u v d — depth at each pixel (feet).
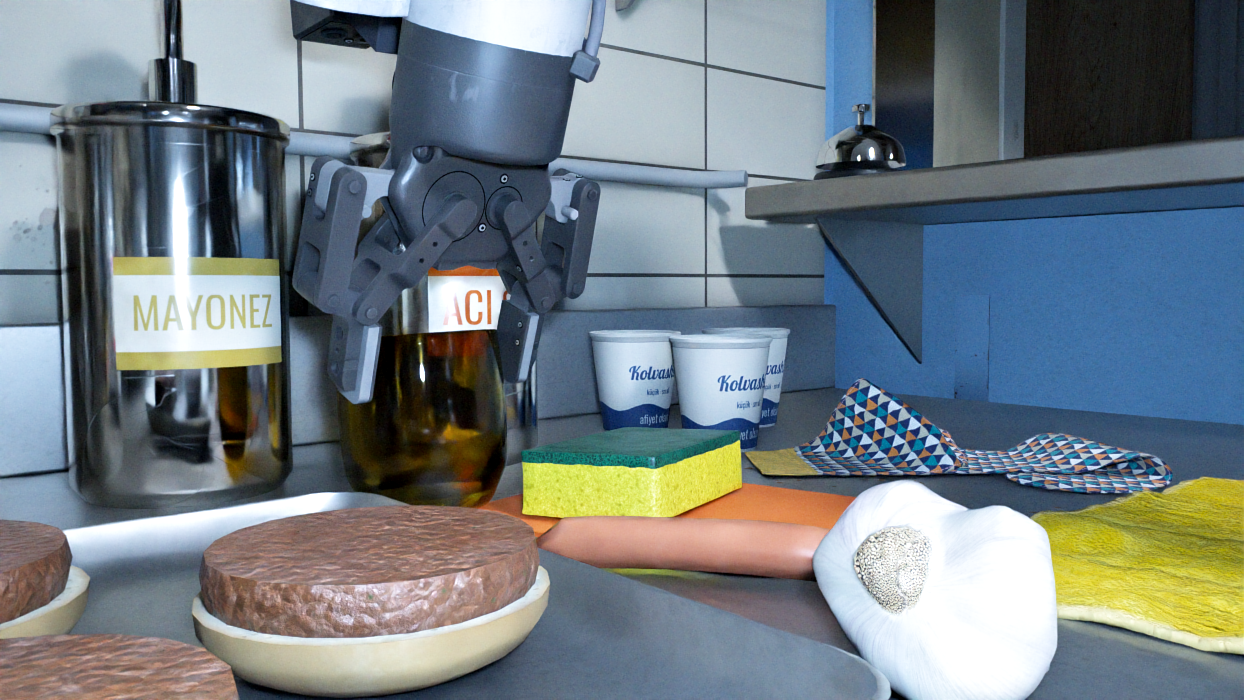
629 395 2.422
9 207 1.953
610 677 0.891
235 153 1.666
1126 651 0.983
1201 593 1.129
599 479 1.453
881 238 3.173
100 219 1.604
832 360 3.525
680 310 3.043
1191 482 1.759
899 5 3.501
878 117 3.450
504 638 0.853
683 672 0.874
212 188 1.640
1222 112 6.294
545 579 0.956
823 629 1.051
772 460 2.019
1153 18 6.466
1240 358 2.621
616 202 2.936
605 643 0.951
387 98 2.456
